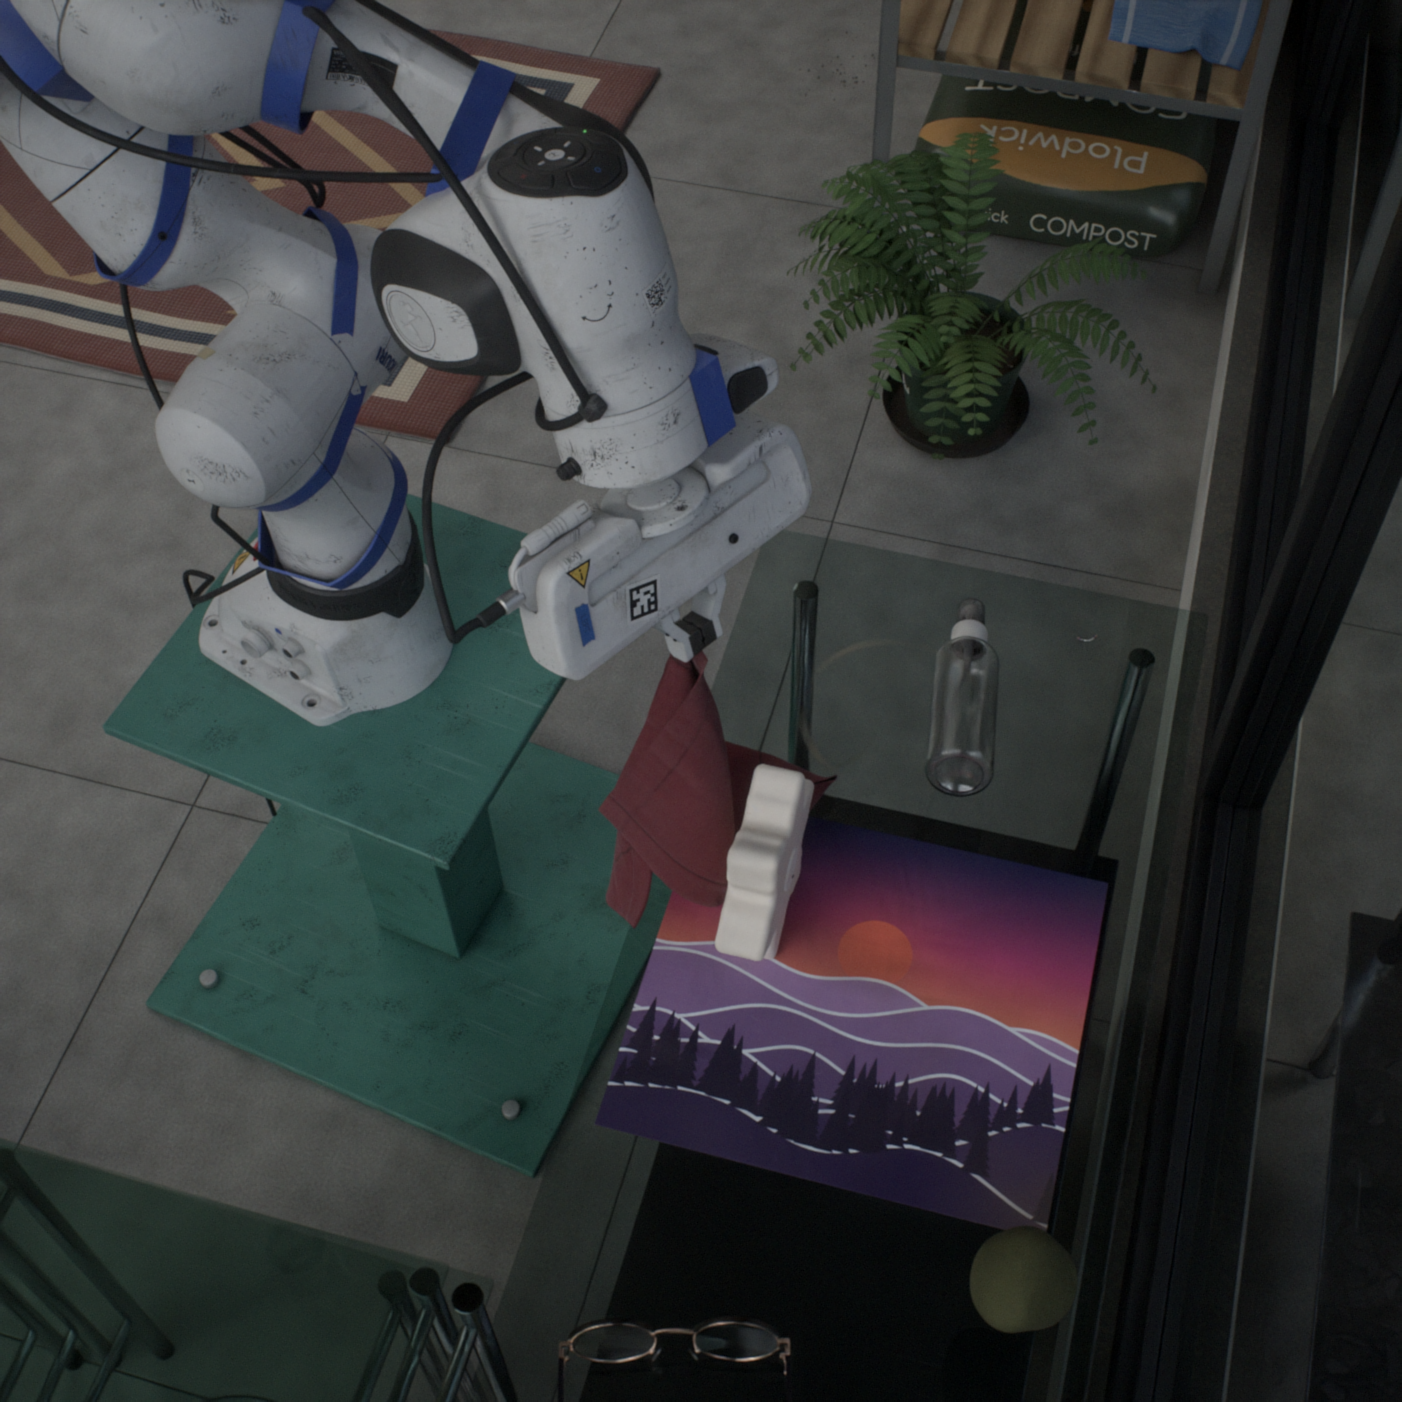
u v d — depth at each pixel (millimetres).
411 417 2408
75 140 1189
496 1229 1766
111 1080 1864
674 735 1163
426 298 959
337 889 1981
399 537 1455
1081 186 2527
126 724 1553
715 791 1200
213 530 2310
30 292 2577
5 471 2378
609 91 2824
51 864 2020
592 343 934
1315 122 2482
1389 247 1325
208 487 1263
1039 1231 1024
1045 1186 1161
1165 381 2440
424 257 955
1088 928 1271
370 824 1489
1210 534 2135
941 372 2290
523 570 995
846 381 2449
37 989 1927
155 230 1214
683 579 1060
